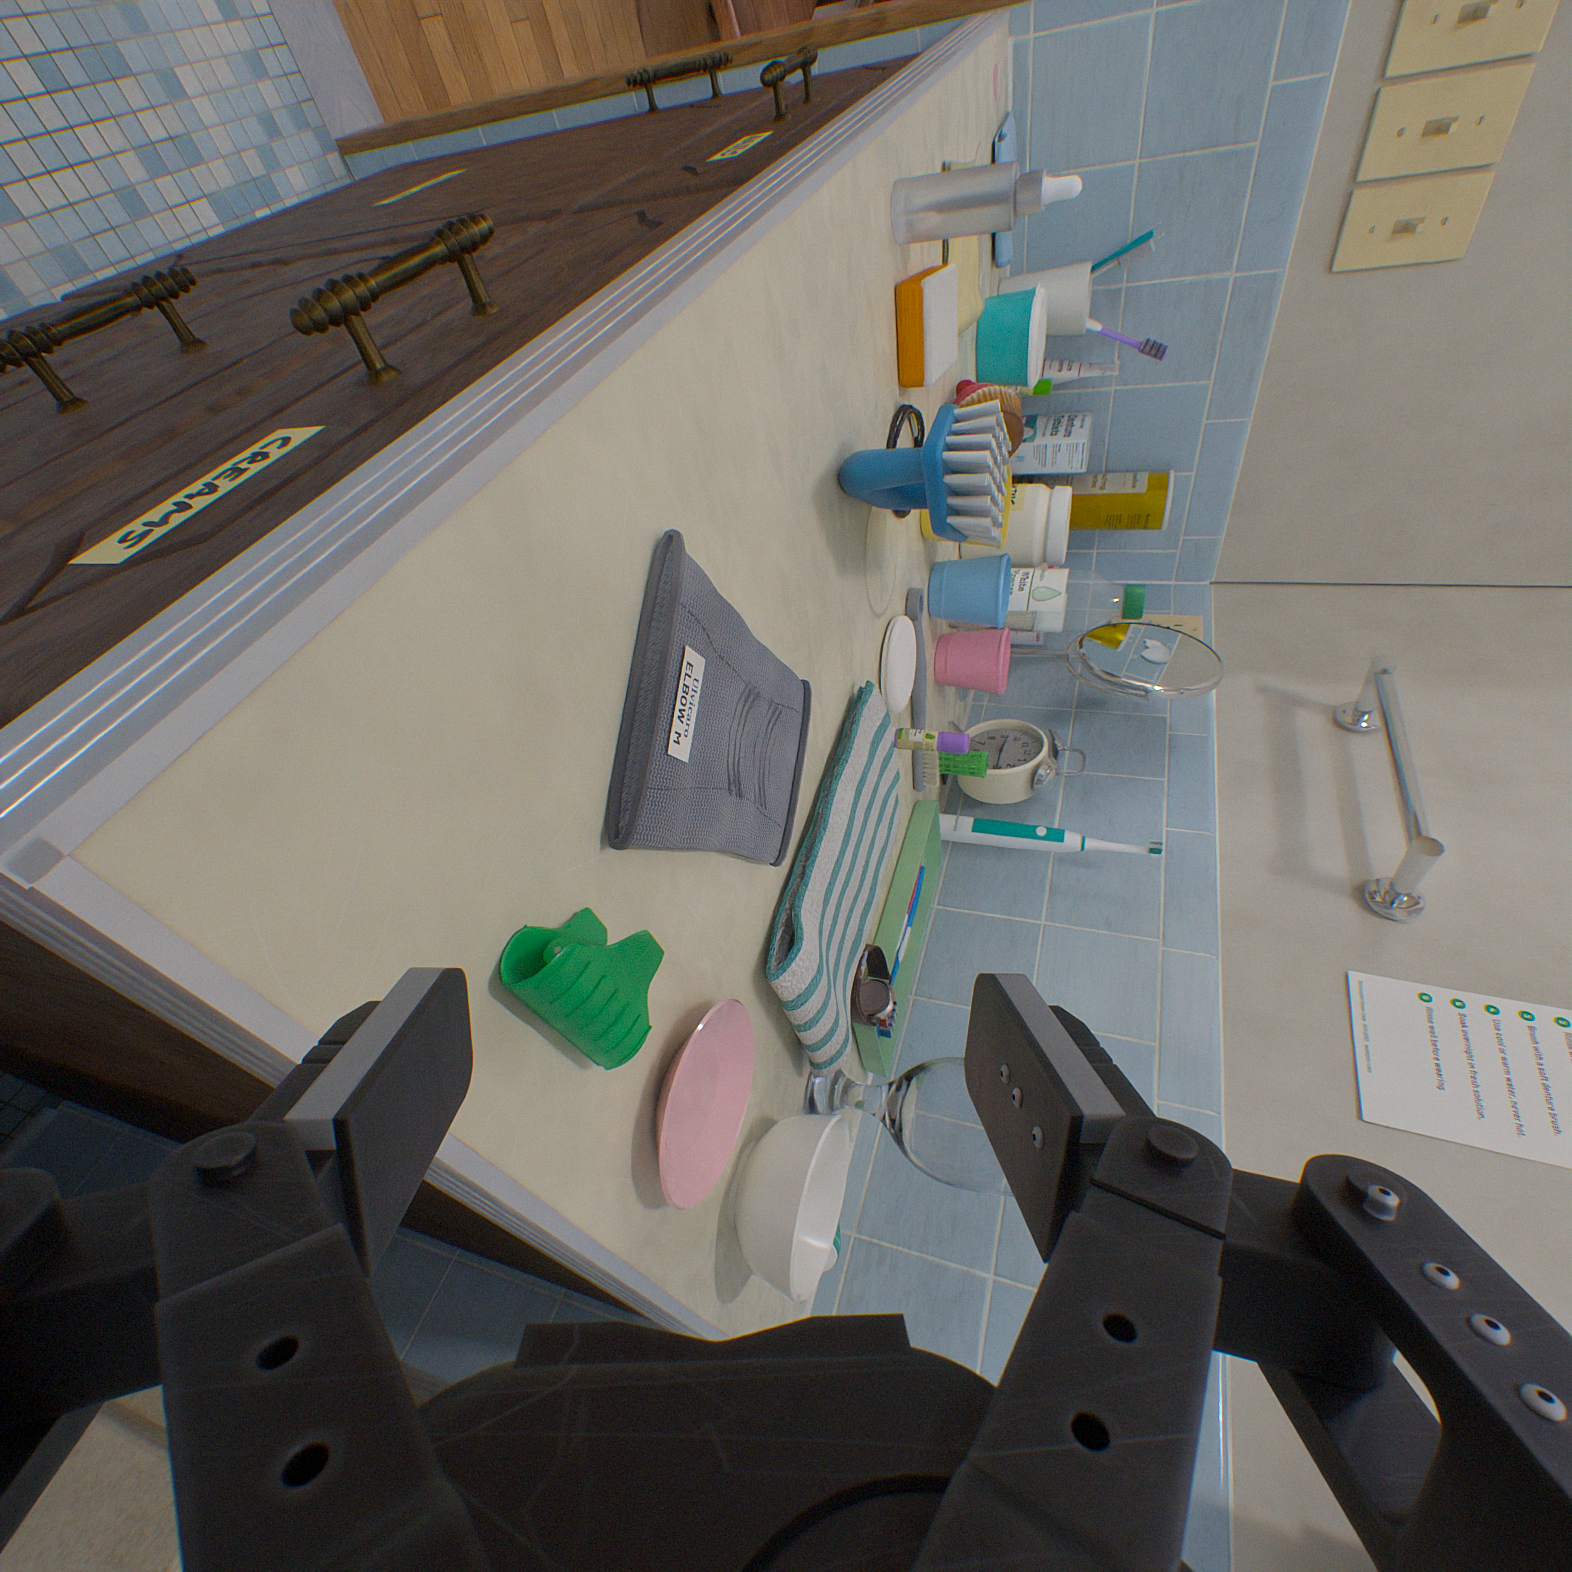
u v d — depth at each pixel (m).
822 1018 0.453
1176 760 0.899
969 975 0.764
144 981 0.144
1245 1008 0.699
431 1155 0.108
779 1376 0.059
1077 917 0.786
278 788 0.157
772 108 0.676
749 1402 0.057
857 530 0.493
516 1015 0.235
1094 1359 0.055
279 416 0.302
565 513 0.229
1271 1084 0.653
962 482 0.385
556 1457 0.053
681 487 0.288
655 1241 0.341
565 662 0.237
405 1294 0.660
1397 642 0.969
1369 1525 0.070
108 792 0.129
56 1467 0.071
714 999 0.370
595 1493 0.051
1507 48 0.675
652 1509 0.050
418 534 0.180
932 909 0.823
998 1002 0.116
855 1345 0.063
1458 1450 0.061
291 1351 0.054
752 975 0.412
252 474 0.259
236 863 0.151
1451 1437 0.062
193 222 0.880
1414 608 1.004
